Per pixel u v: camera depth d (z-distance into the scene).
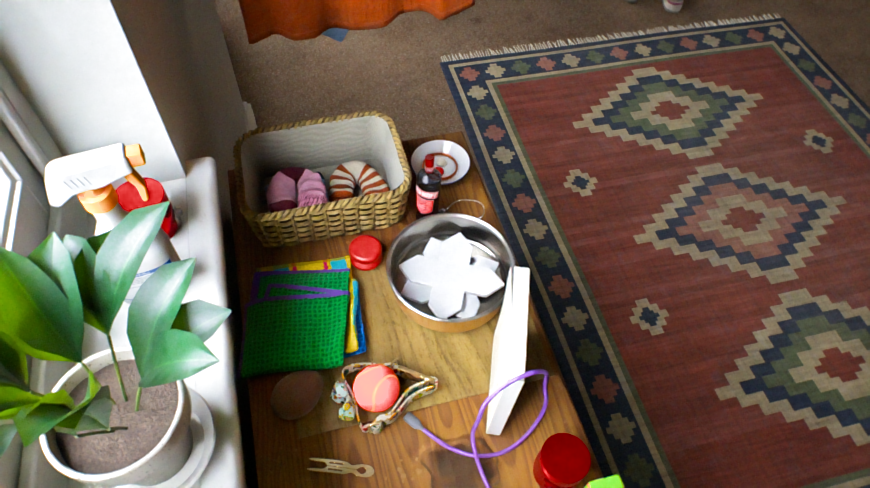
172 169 0.848
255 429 0.854
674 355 1.770
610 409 1.670
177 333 0.479
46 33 0.651
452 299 0.950
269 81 2.408
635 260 1.960
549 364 0.923
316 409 0.871
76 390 0.575
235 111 1.763
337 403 0.869
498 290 0.986
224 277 0.782
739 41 2.651
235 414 0.679
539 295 1.873
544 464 0.775
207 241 0.804
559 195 2.108
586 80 2.465
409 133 2.266
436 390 0.893
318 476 0.820
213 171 0.880
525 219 2.043
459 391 0.894
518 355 0.702
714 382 1.725
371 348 0.929
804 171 2.213
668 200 2.110
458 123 2.304
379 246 0.995
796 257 1.987
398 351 0.927
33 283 0.491
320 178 1.062
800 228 2.058
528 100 2.384
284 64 2.470
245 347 0.911
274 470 0.822
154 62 0.804
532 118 2.325
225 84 1.634
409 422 0.856
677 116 2.359
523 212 2.059
